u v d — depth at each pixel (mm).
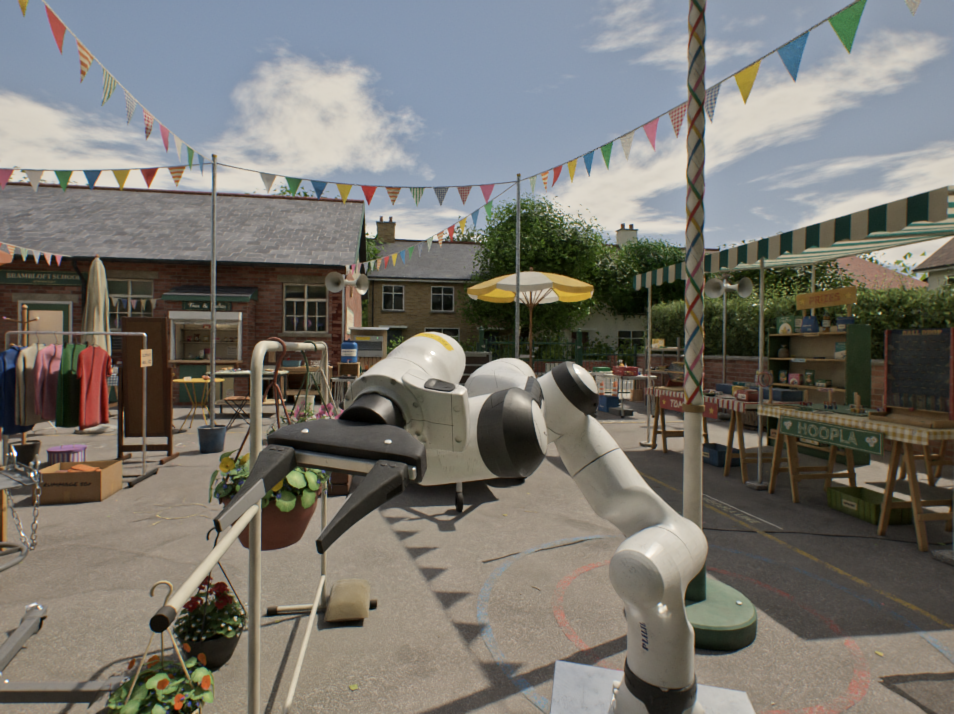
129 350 5086
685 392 2218
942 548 3030
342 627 2119
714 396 4983
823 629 2136
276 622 2148
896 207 3007
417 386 468
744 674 1835
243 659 1897
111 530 3204
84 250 10129
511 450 515
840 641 2049
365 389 483
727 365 8831
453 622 2165
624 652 1962
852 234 3288
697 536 887
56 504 3715
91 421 4278
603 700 986
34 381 4211
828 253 5111
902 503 3241
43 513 3515
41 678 1779
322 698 1690
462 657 1921
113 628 2096
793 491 3917
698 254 2187
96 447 5793
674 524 879
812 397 5965
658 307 11946
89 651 1938
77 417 4310
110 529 3221
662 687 821
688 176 2216
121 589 2432
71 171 5405
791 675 1832
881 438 3160
